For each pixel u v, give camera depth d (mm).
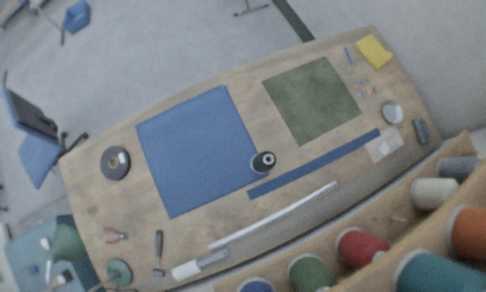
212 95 813
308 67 867
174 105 817
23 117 824
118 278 661
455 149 433
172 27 1856
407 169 854
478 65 551
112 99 1703
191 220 743
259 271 372
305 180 785
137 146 783
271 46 1843
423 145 830
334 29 1370
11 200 1456
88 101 1693
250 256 728
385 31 966
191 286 702
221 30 1859
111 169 737
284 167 790
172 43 1820
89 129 1646
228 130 804
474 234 164
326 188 781
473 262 181
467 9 475
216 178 771
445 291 123
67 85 1717
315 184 783
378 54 895
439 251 205
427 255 183
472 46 539
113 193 745
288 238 745
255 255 730
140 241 718
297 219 758
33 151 1139
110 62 1772
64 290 608
